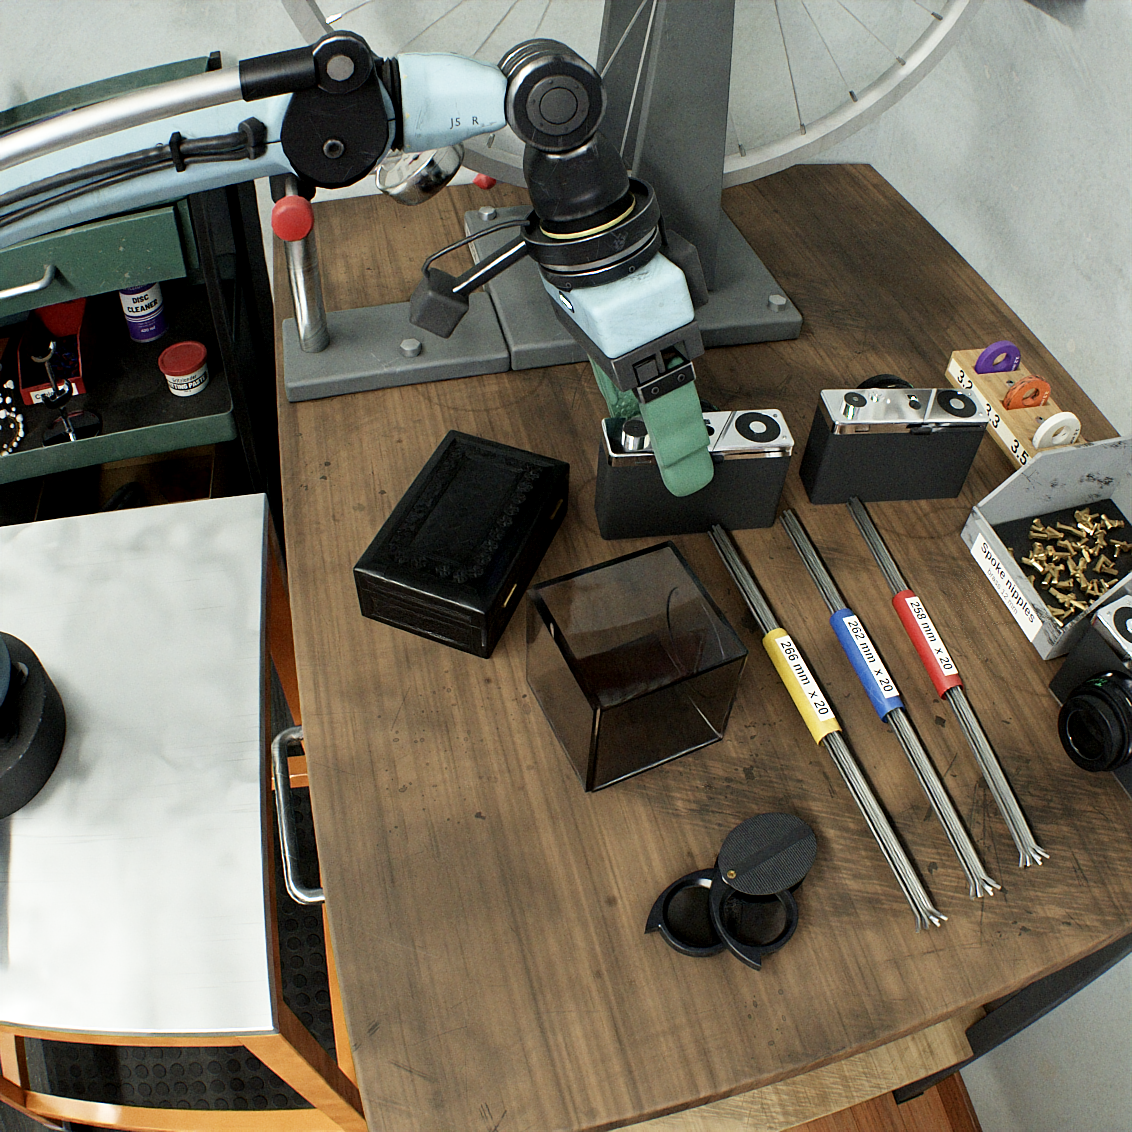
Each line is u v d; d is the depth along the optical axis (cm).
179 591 78.9
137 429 118.7
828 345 74.6
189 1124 86.5
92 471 161.6
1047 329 79.0
